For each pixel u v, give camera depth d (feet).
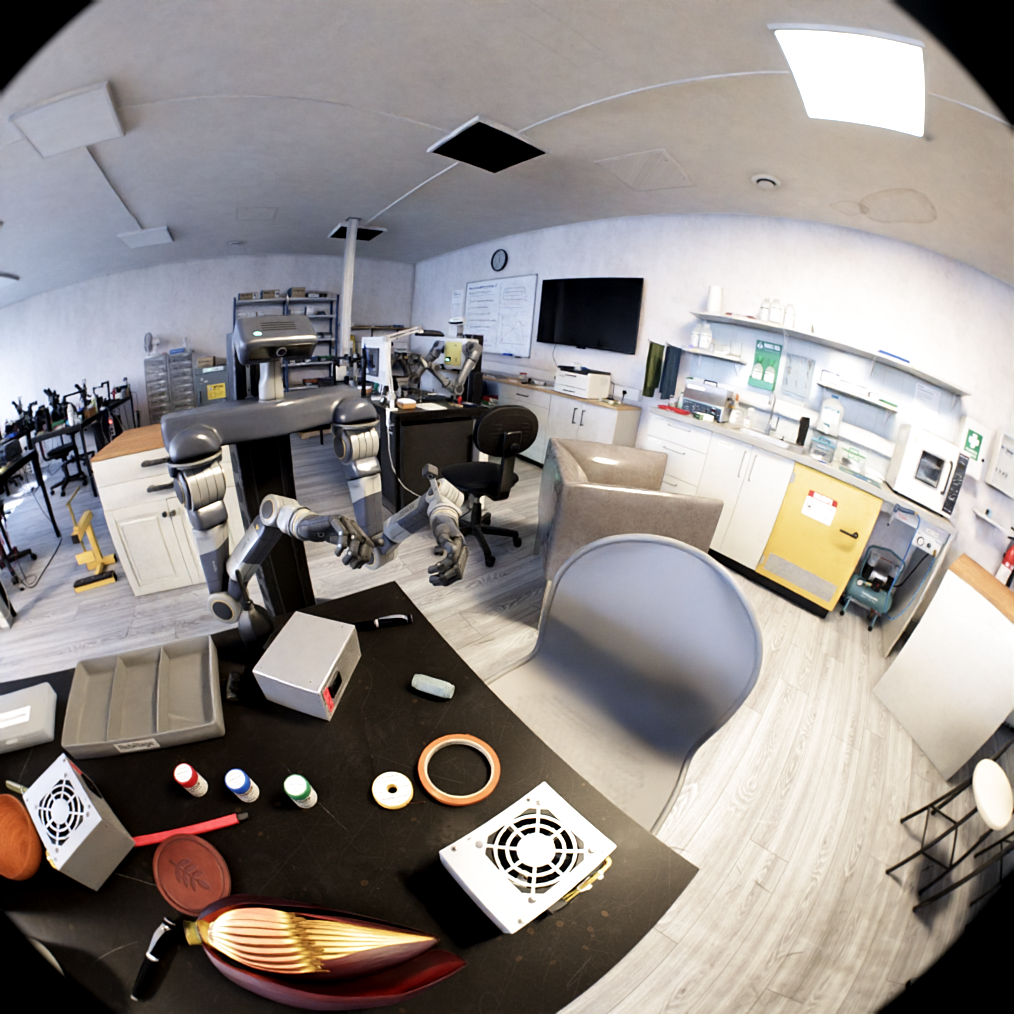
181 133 2.654
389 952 0.412
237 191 6.030
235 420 2.134
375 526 3.171
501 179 7.217
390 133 4.816
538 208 9.083
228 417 2.096
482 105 3.942
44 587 3.434
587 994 0.910
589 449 6.060
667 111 3.215
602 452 6.037
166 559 4.538
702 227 6.956
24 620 2.561
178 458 1.753
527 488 10.411
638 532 4.412
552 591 2.633
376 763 1.128
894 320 3.959
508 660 4.661
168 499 4.316
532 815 0.844
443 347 10.551
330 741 1.175
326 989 0.274
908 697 2.630
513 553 7.194
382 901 0.633
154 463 3.928
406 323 19.525
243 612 1.369
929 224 1.893
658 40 1.661
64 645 2.743
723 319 7.095
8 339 4.968
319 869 0.685
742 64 1.496
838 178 2.730
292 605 3.455
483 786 1.095
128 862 0.358
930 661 2.413
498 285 13.475
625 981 0.973
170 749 0.879
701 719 1.858
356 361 9.944
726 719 1.710
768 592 6.266
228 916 0.331
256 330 1.952
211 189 5.395
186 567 4.815
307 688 1.184
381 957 0.389
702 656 1.958
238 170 4.945
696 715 1.895
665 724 2.045
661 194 6.470
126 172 2.825
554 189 7.516
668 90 2.666
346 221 10.318
